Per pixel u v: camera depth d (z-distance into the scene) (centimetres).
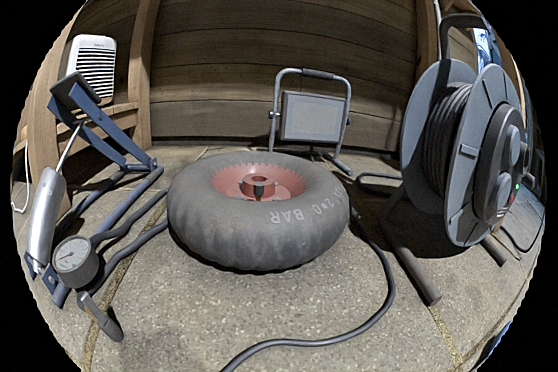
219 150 61.5
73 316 10.1
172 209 21.6
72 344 6.7
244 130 64.9
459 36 47.8
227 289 19.4
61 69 20.5
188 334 14.0
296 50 54.7
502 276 17.5
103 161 48.2
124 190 35.3
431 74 20.2
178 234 21.1
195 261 22.3
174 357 11.6
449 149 18.8
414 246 27.3
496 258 21.3
